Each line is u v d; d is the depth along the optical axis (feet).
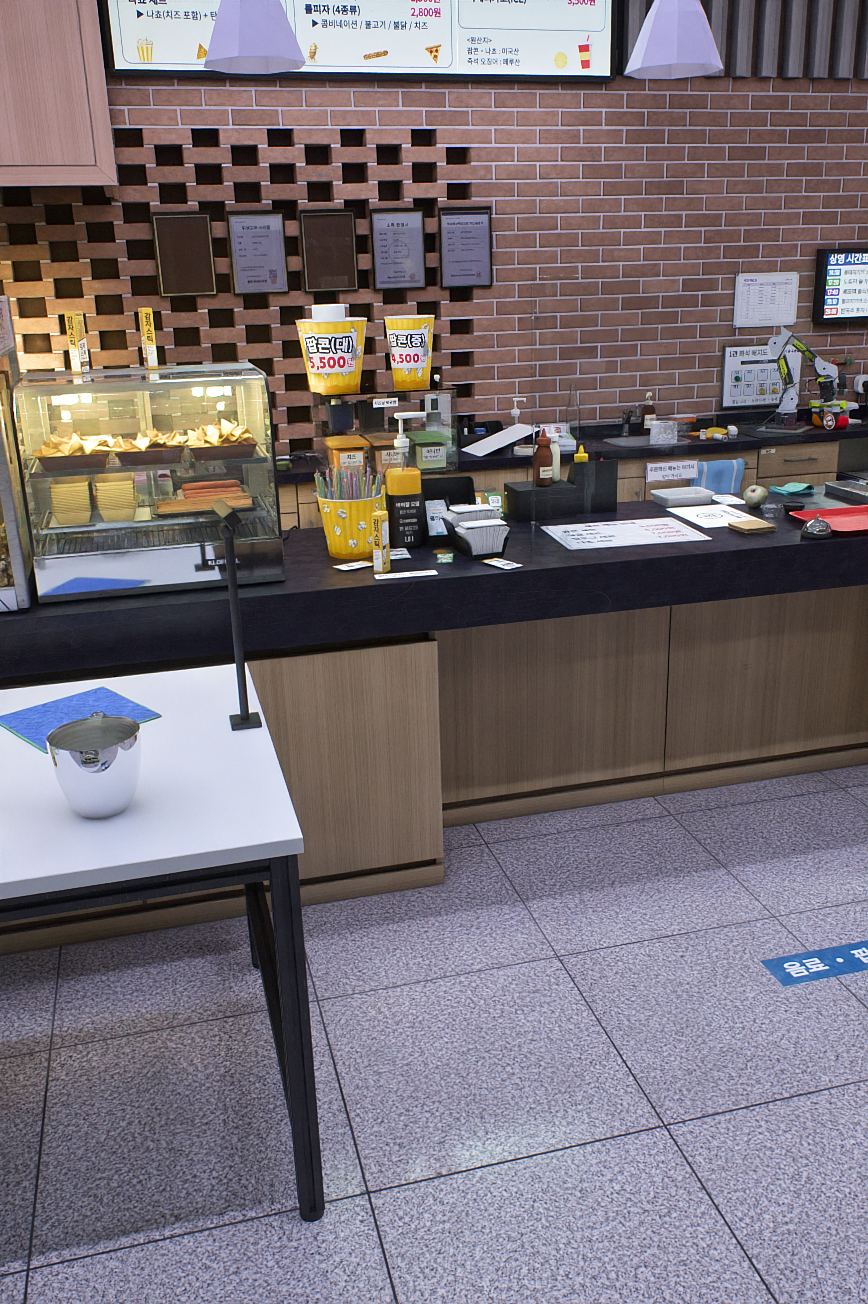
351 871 10.101
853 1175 6.901
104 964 9.250
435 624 9.396
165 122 14.117
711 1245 6.440
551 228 15.776
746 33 15.476
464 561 9.796
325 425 10.155
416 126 14.905
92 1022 8.532
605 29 14.933
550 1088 7.707
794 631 11.671
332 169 14.790
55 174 11.960
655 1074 7.811
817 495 12.100
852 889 10.027
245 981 8.973
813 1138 7.201
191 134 14.239
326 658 9.310
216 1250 6.503
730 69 15.737
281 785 6.418
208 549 9.035
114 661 8.791
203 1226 6.670
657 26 9.310
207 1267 6.393
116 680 8.176
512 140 15.265
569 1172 6.988
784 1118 7.376
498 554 9.871
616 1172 6.977
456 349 15.974
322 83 14.441
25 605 8.641
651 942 9.331
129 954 9.377
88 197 14.420
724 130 15.971
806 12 15.689
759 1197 6.760
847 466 18.126
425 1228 6.610
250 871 5.872
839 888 10.049
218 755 6.845
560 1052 8.057
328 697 9.423
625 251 16.151
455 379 16.092
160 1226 6.679
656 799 11.819
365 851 9.977
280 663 9.219
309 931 9.630
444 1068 7.930
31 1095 7.785
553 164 15.512
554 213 15.724
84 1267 6.416
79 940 9.545
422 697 9.648
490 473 15.156
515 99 15.110
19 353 14.518
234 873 5.857
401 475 10.062
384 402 10.212
